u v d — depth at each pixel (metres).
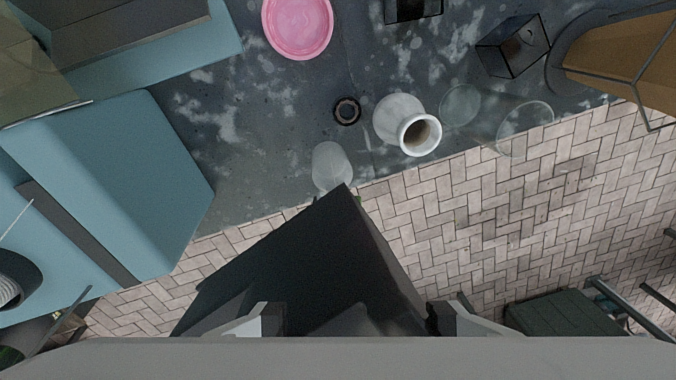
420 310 0.140
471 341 0.081
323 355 0.076
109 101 0.396
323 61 0.516
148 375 0.070
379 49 0.518
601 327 2.144
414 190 1.781
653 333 2.084
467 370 0.068
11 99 0.473
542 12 0.522
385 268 0.130
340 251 0.174
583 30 0.539
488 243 2.116
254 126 0.561
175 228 0.445
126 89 0.488
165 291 1.944
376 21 0.495
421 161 0.651
